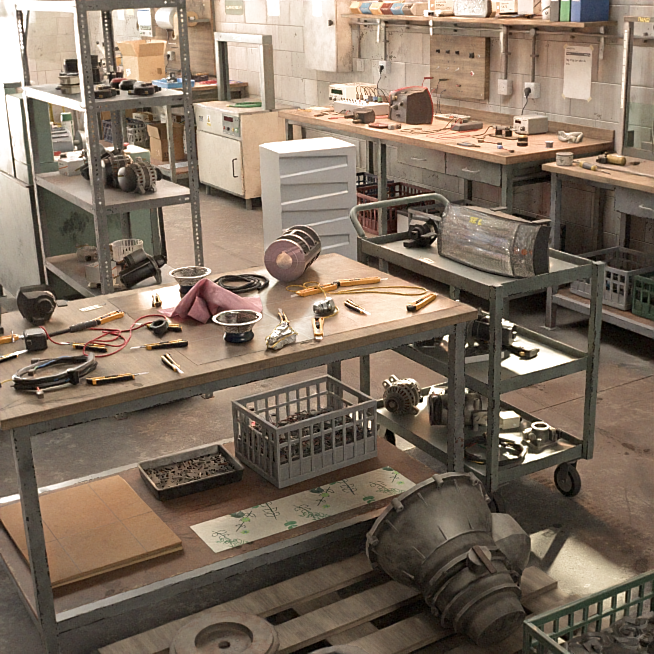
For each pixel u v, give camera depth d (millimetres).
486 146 5429
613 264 5668
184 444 4180
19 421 2492
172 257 6967
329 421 3625
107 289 4241
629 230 5479
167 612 3074
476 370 3493
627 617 2401
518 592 2646
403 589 2901
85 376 2724
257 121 8089
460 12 6107
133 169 4306
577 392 4571
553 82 5792
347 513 3231
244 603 2858
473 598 2580
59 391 2629
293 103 8411
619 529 3450
